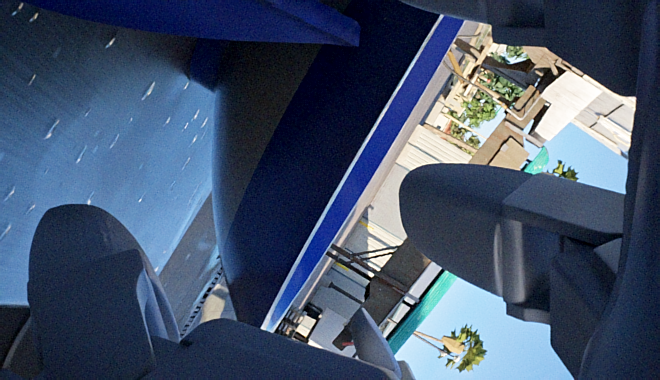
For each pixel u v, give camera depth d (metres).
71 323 0.081
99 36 0.192
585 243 0.137
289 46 0.215
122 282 0.087
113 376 0.072
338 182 0.188
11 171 0.187
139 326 0.079
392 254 8.797
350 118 0.189
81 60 0.190
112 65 0.210
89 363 0.074
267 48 0.225
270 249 0.208
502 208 0.147
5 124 0.171
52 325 0.081
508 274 0.153
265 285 0.212
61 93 0.190
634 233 0.050
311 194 0.195
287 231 0.201
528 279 0.154
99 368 0.074
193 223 4.884
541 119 9.179
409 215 0.169
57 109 0.193
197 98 0.302
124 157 0.261
